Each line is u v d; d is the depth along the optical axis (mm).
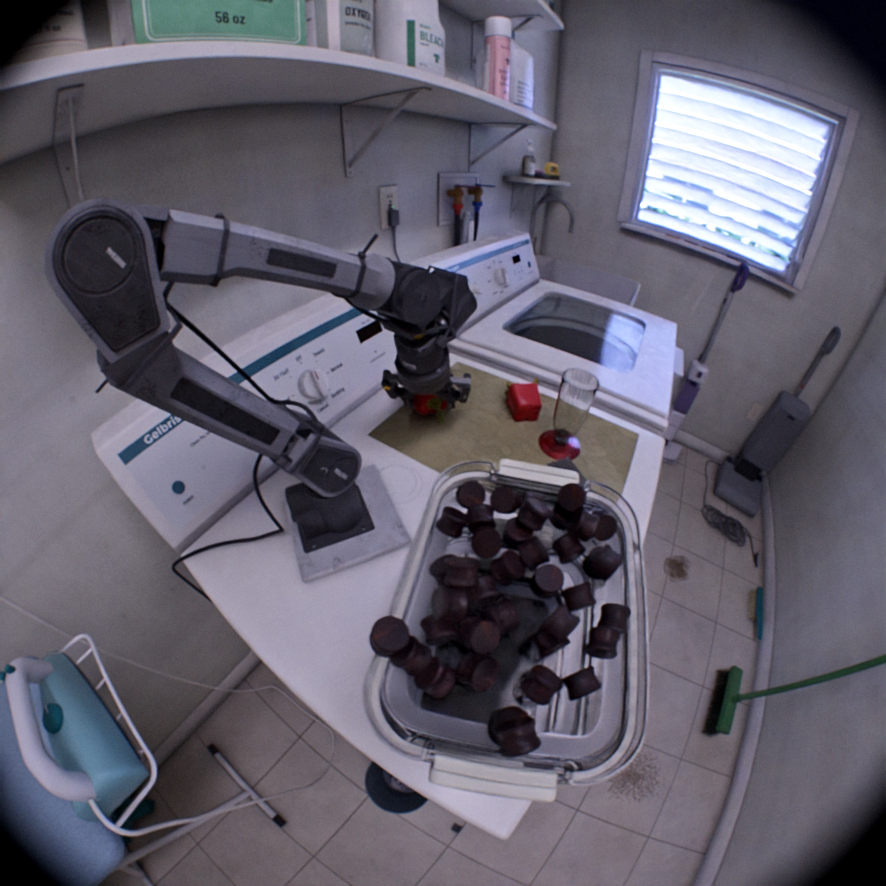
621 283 1544
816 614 745
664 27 624
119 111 194
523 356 766
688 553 1359
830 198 666
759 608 1055
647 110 956
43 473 347
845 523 774
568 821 669
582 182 1370
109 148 245
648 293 1536
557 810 702
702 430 1764
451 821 700
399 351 400
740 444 1636
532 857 591
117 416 367
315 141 512
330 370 593
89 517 442
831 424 1040
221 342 578
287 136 462
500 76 526
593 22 759
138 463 363
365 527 444
